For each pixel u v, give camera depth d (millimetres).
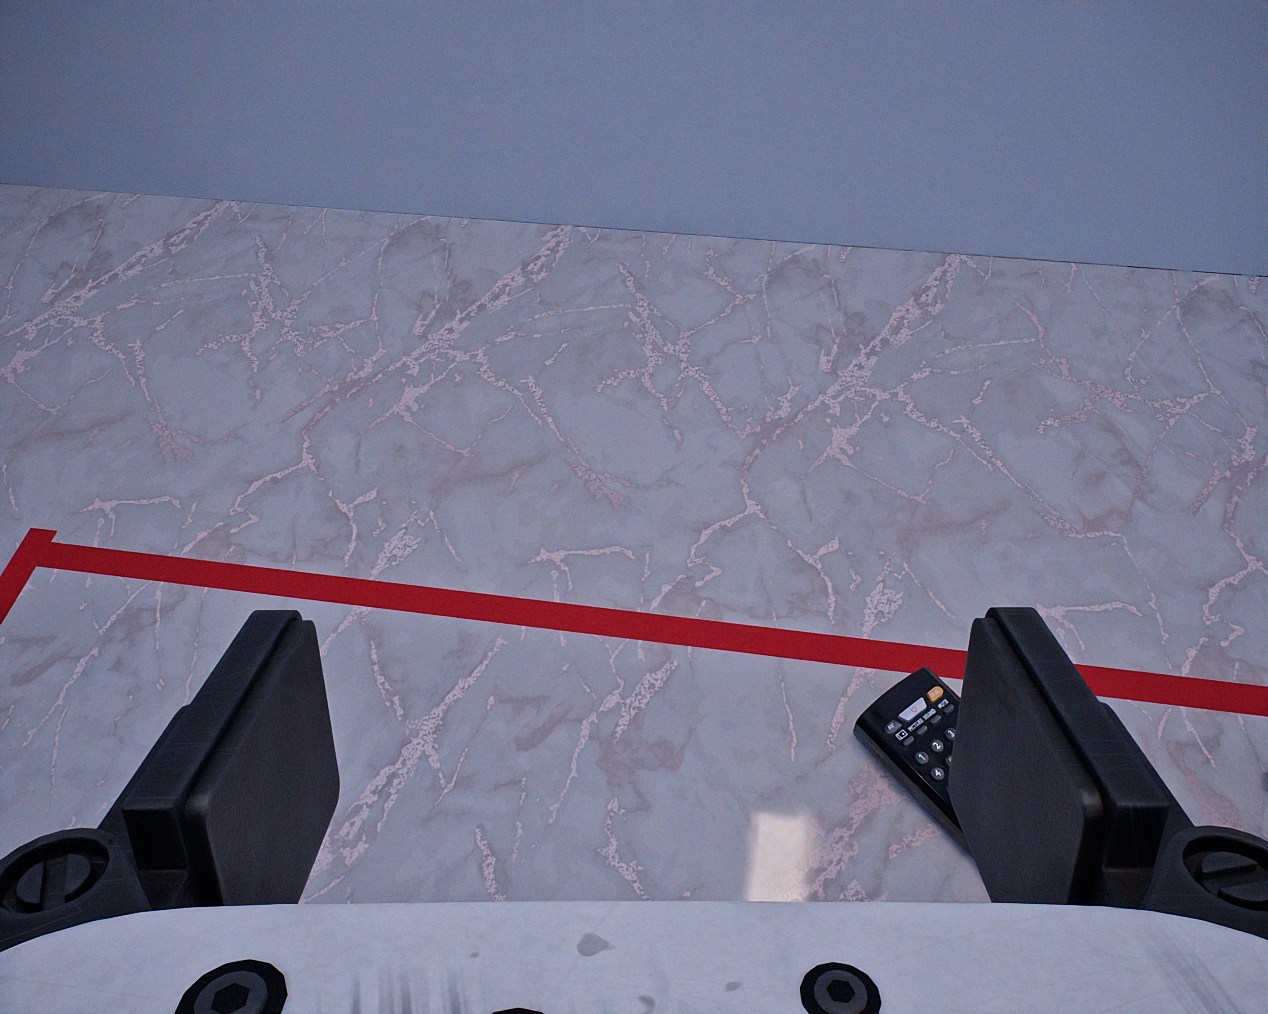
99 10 722
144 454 677
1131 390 682
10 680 578
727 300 748
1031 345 711
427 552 622
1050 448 655
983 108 677
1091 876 103
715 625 585
